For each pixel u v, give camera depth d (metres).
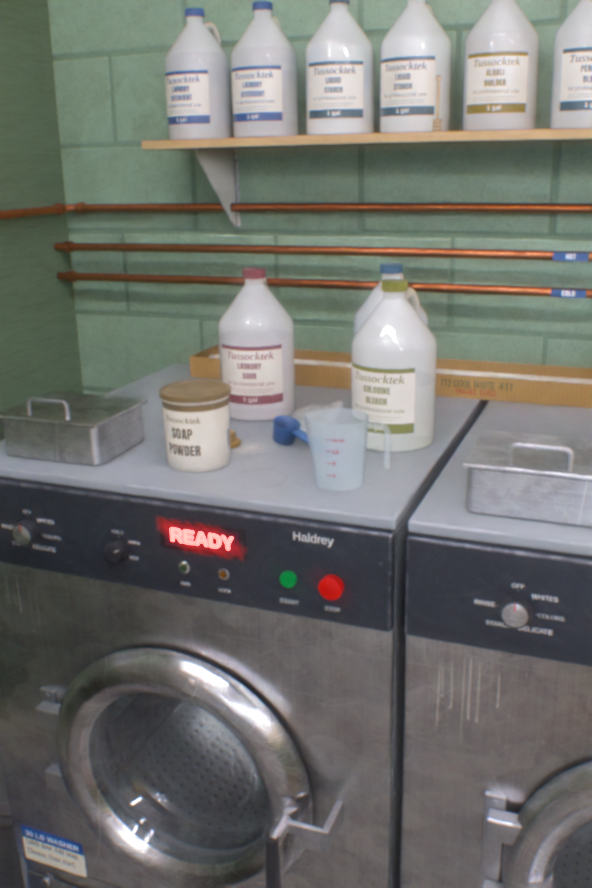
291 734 1.424
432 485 1.463
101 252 2.385
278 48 1.877
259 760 1.401
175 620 1.442
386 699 1.335
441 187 2.002
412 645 1.290
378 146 2.028
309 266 2.177
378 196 2.062
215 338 2.336
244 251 2.154
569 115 1.688
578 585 1.155
